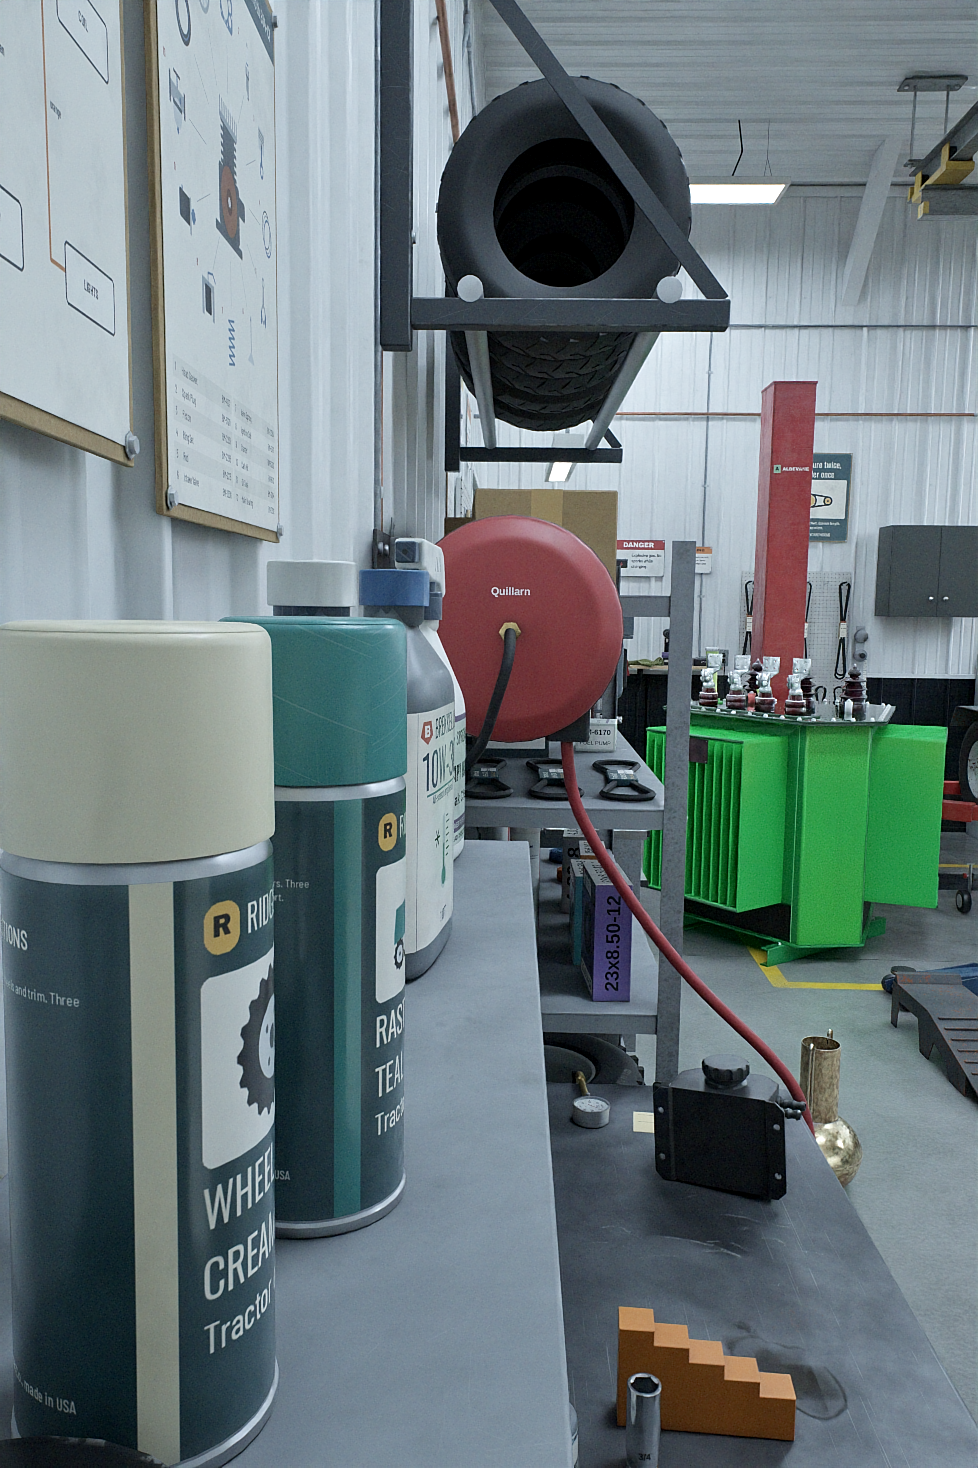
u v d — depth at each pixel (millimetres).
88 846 252
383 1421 296
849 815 5004
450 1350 323
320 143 1163
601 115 1714
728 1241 1293
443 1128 458
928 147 7022
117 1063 258
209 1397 276
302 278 1027
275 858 364
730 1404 992
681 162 1723
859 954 5224
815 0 5344
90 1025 257
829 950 5277
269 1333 296
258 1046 281
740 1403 991
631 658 8030
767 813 4969
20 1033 266
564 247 2172
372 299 1474
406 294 1508
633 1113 1609
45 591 501
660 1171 1428
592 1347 1107
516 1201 403
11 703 256
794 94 6311
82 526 534
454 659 1511
